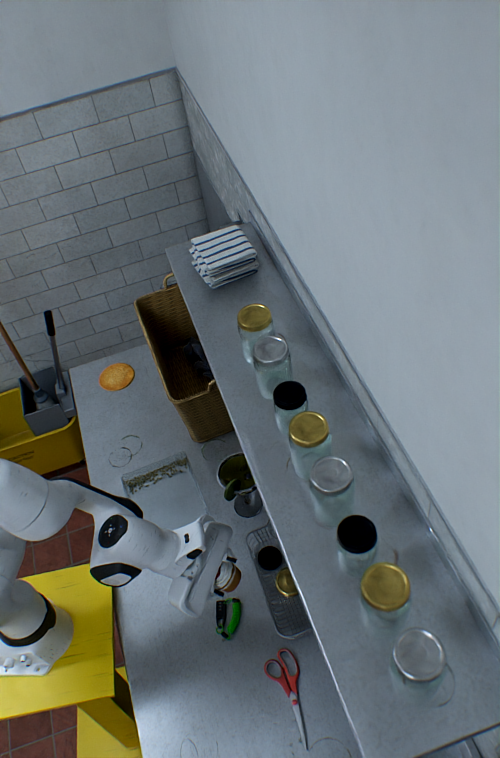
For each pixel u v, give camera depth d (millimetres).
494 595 955
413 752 946
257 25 1176
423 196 764
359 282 1089
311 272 1370
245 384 1432
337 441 1305
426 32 644
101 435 2042
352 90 862
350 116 897
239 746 1435
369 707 992
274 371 1323
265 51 1180
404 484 1187
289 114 1163
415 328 918
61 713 2401
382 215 901
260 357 1317
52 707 1518
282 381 1423
